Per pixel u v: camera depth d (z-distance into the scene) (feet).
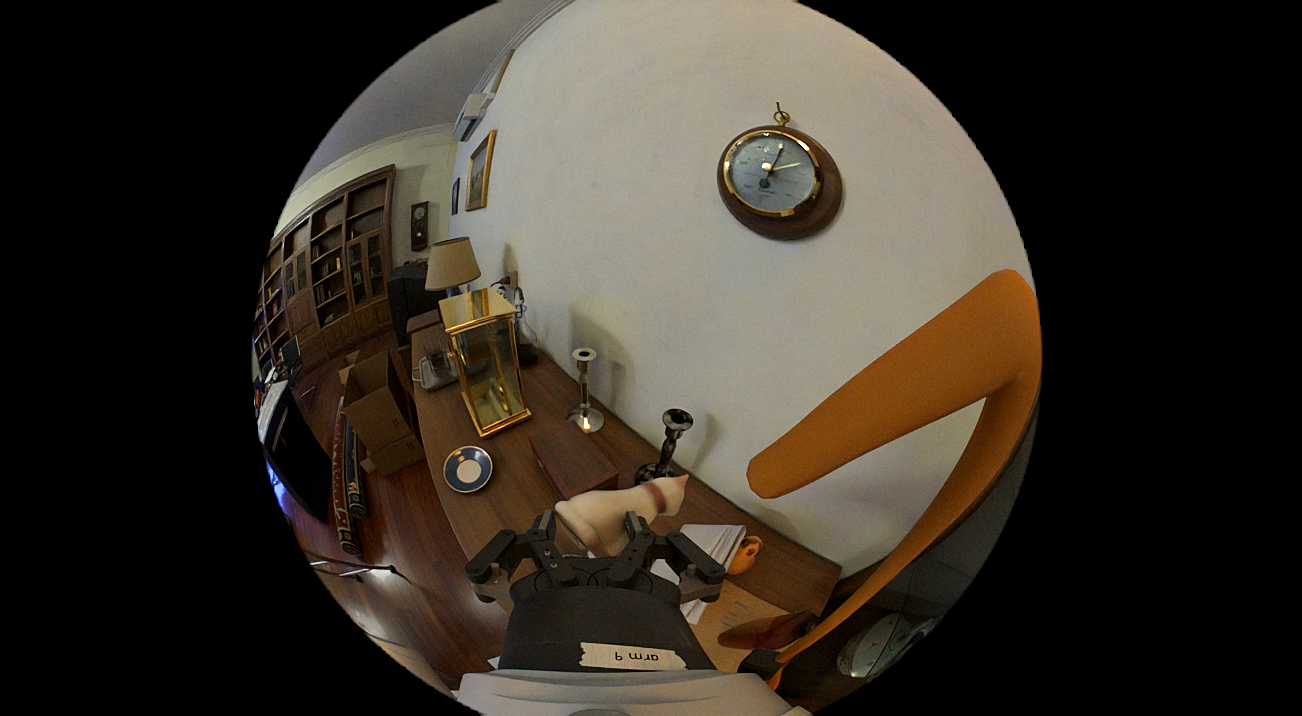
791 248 0.926
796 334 1.049
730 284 1.203
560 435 1.676
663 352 1.668
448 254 2.273
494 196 3.064
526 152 2.074
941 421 0.535
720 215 1.093
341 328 5.086
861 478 0.923
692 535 1.261
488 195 3.284
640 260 1.542
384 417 2.872
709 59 0.577
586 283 1.995
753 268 1.090
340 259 4.074
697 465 1.791
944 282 0.426
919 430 0.645
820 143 0.587
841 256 0.778
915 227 0.455
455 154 6.488
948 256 0.363
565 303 2.314
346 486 1.839
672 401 1.757
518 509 1.342
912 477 0.667
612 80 1.016
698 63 0.634
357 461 2.527
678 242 1.315
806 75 0.353
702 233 1.199
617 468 1.796
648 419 2.006
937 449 0.548
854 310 0.814
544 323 2.771
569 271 2.113
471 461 1.526
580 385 1.913
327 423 2.700
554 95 1.435
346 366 4.367
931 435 0.585
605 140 1.337
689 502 1.610
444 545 2.520
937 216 0.330
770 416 1.270
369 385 3.339
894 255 0.591
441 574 1.985
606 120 1.247
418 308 3.805
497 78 2.005
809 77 0.353
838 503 1.044
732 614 0.854
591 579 0.298
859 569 0.897
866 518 0.895
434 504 3.122
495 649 1.140
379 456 2.798
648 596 0.207
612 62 0.898
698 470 1.802
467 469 1.457
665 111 0.969
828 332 0.933
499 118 2.437
